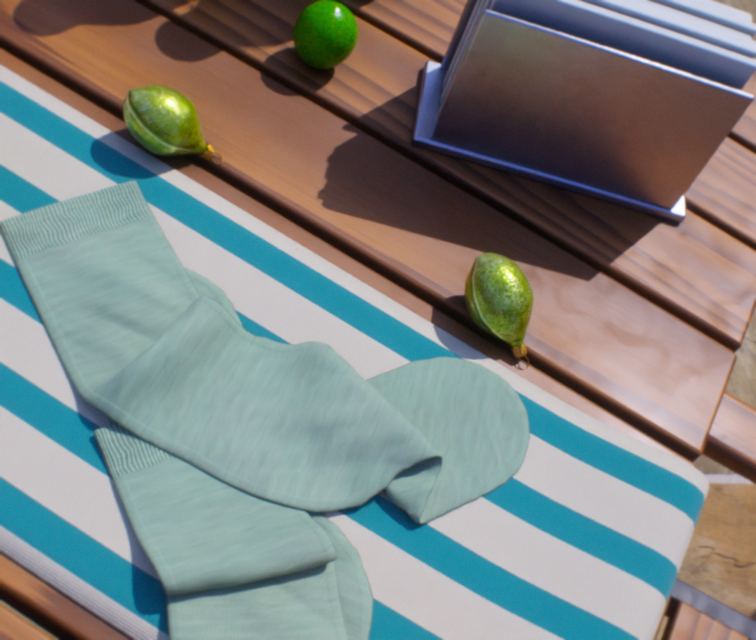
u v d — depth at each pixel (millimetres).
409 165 687
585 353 643
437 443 580
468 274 621
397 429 562
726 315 690
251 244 621
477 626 532
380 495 558
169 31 697
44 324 559
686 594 932
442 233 664
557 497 582
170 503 521
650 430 631
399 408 586
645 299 679
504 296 605
